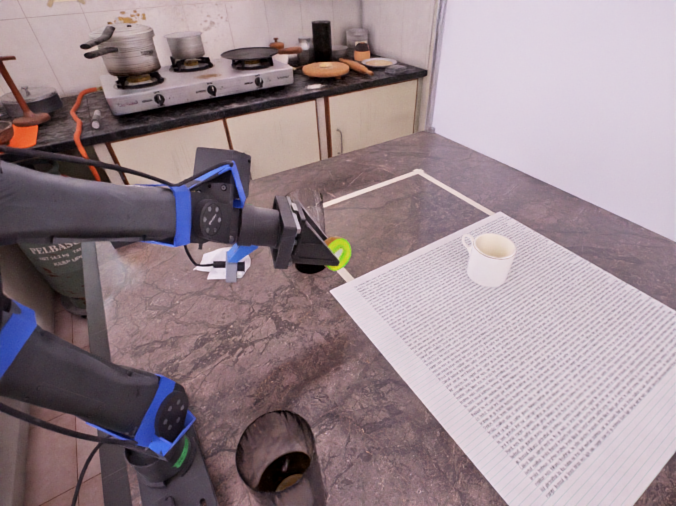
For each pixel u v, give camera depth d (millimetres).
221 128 1442
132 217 316
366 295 686
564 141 925
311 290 700
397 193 978
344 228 857
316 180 1042
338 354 586
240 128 1483
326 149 1788
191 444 465
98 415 315
